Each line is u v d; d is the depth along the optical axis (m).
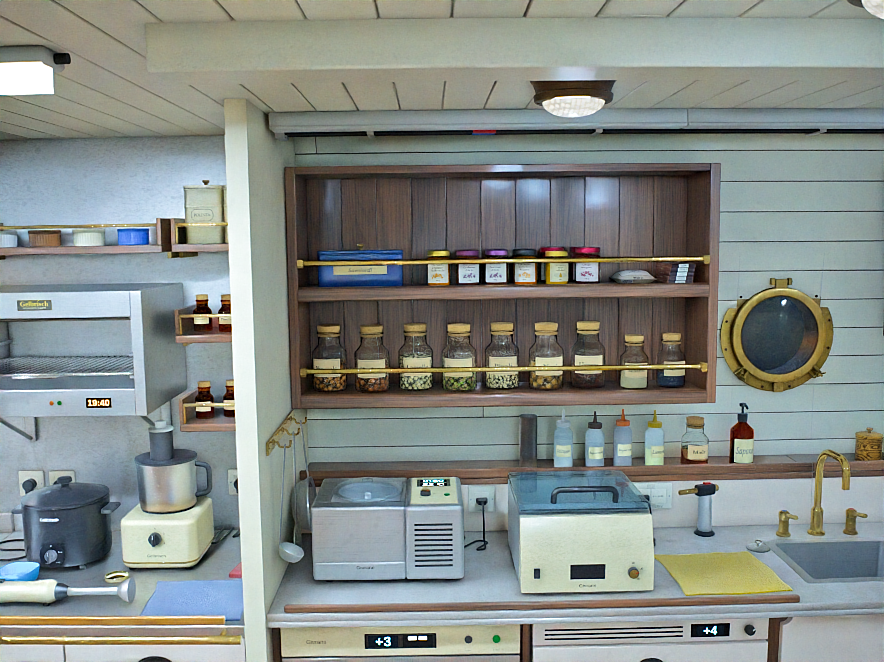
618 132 2.316
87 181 2.649
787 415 2.872
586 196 2.679
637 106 2.137
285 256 2.464
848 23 1.249
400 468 2.784
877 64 1.256
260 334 2.086
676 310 2.722
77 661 2.088
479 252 2.695
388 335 2.721
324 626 2.105
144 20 1.222
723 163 2.681
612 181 2.675
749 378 2.830
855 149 2.673
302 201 2.590
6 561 2.502
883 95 1.962
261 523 2.062
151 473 2.443
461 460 2.873
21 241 2.542
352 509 2.249
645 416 2.866
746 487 2.676
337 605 2.105
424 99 1.996
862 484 2.679
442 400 2.520
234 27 1.241
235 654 2.090
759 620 2.154
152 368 2.380
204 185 2.491
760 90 1.897
